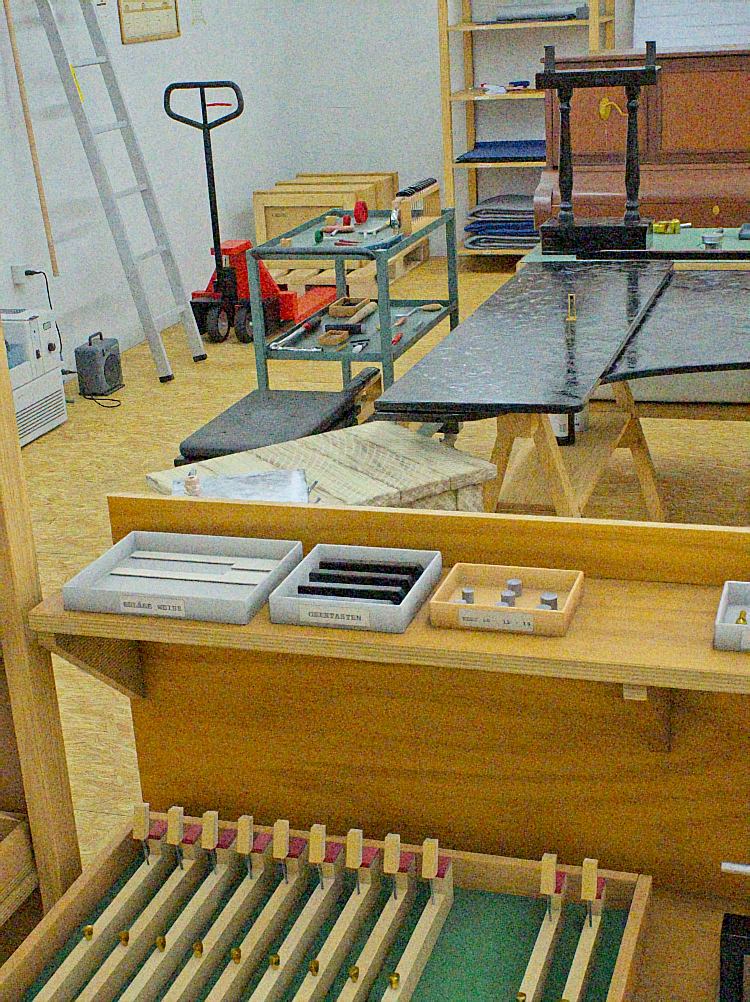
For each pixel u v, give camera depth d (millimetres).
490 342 3580
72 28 6527
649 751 1304
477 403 3091
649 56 4515
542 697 1318
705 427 5472
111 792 3242
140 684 1441
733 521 4560
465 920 1297
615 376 3348
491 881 1331
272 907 1290
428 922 1258
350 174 8554
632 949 1198
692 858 1328
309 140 8991
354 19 8657
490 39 8461
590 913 1232
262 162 8626
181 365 6804
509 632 1174
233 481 2593
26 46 6184
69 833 1401
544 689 1315
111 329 7001
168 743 1463
